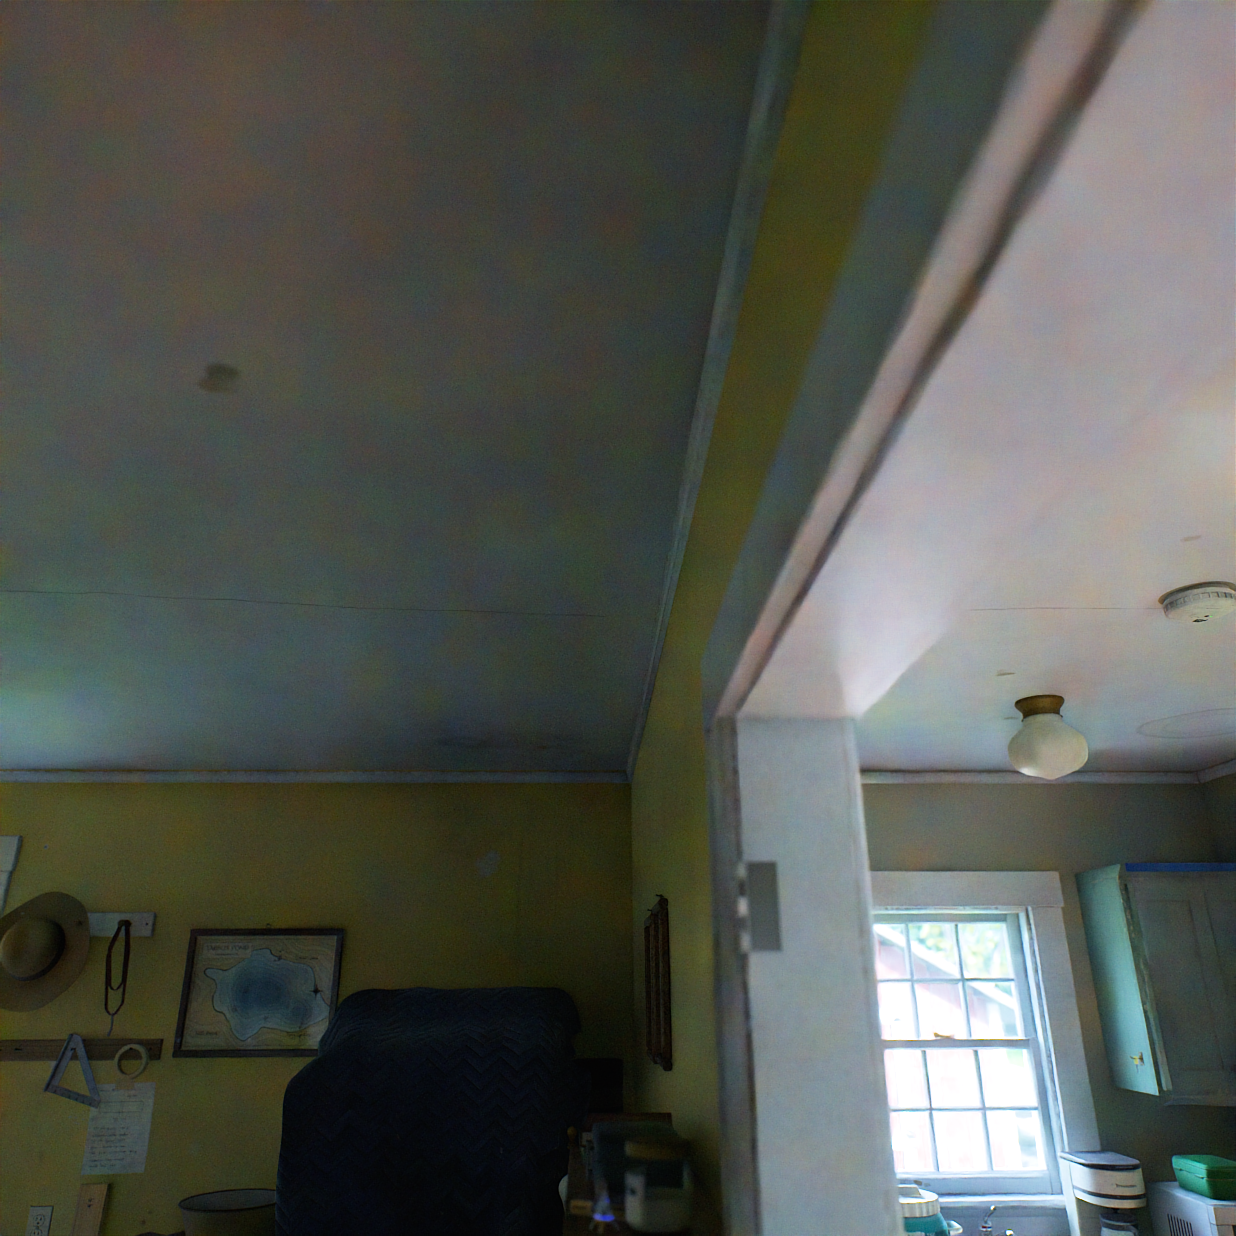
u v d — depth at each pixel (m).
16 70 0.822
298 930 3.309
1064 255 0.383
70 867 3.378
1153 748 3.278
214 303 1.105
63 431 1.359
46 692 2.576
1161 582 1.901
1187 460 1.453
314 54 0.809
